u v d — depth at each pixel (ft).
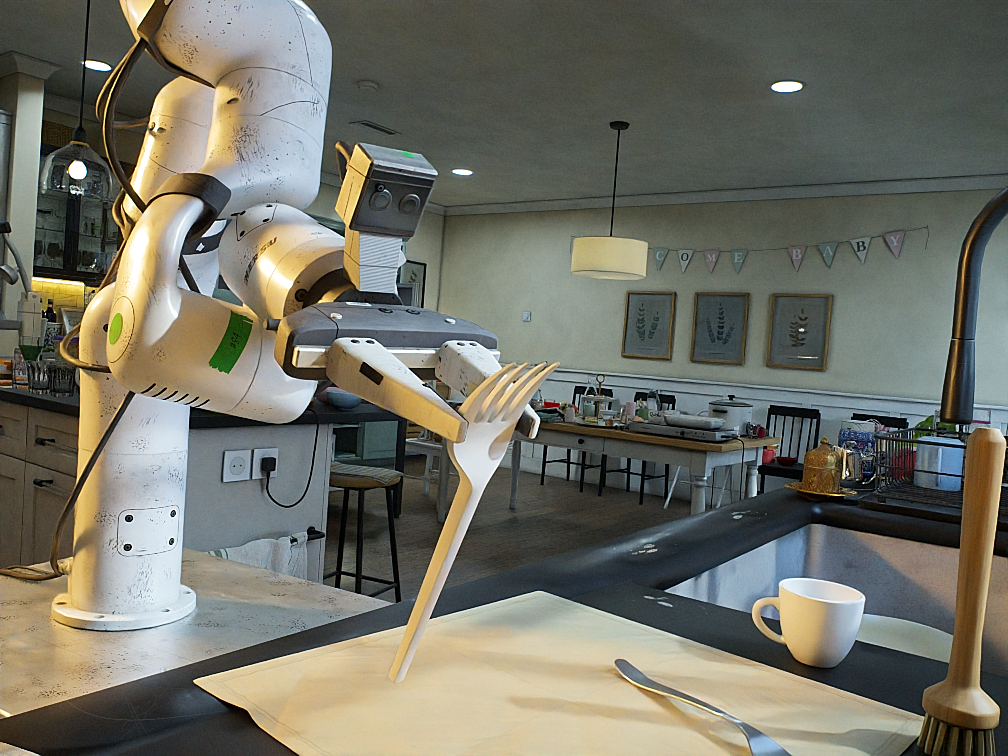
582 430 14.960
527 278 25.739
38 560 7.536
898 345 19.277
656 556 3.100
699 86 13.797
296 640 1.972
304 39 2.010
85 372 2.349
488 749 1.496
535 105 15.561
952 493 4.816
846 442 5.686
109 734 1.448
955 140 15.692
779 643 2.206
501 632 2.129
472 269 27.076
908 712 1.796
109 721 1.496
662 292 22.869
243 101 1.913
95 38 13.546
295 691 1.681
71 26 13.057
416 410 1.203
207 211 1.805
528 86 14.474
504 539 16.155
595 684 1.833
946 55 11.642
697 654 2.069
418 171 1.424
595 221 24.300
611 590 2.600
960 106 13.742
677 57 12.558
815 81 13.123
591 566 2.881
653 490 22.950
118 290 1.708
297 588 2.845
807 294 20.487
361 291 1.489
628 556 3.068
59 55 14.548
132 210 2.376
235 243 1.730
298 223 1.686
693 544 3.353
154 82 15.806
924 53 11.637
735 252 21.660
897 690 1.927
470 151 19.595
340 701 1.651
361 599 2.778
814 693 1.869
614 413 16.458
